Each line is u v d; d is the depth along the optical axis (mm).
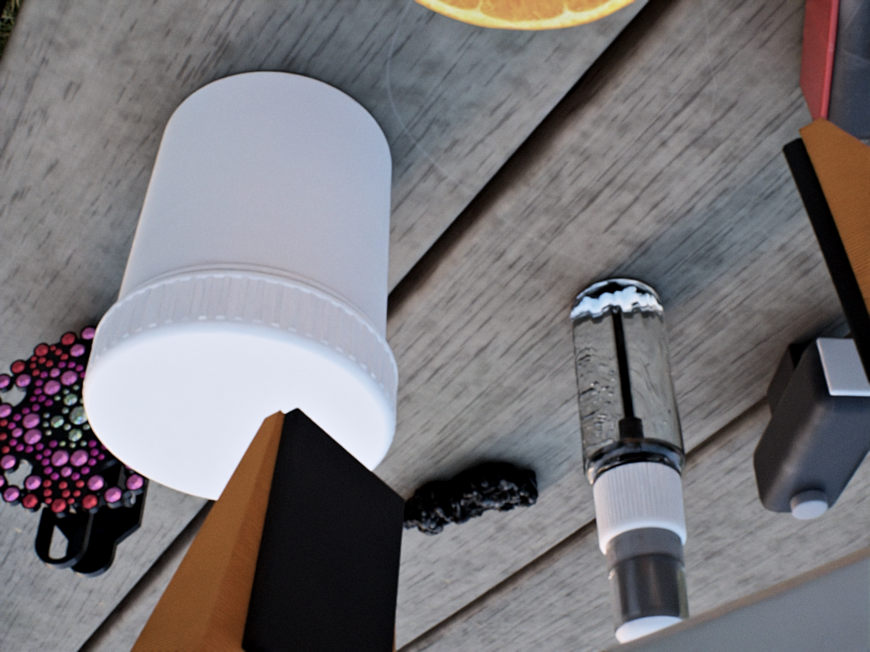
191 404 242
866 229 71
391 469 429
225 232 243
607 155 304
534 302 352
